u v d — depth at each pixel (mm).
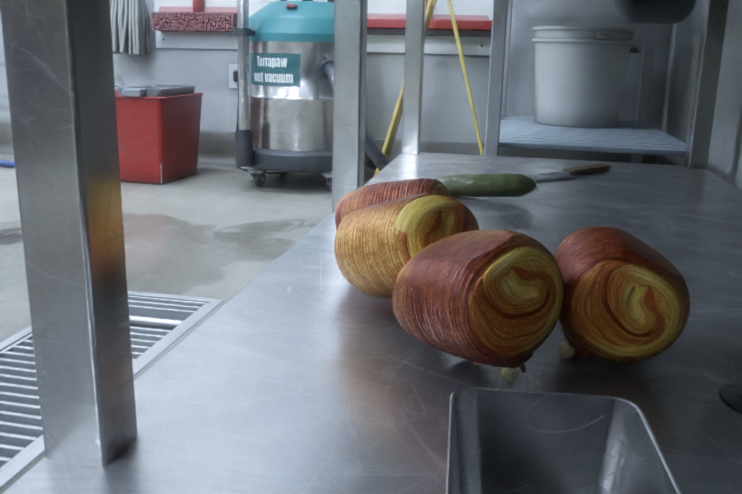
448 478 264
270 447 396
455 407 329
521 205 1042
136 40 2460
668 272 471
